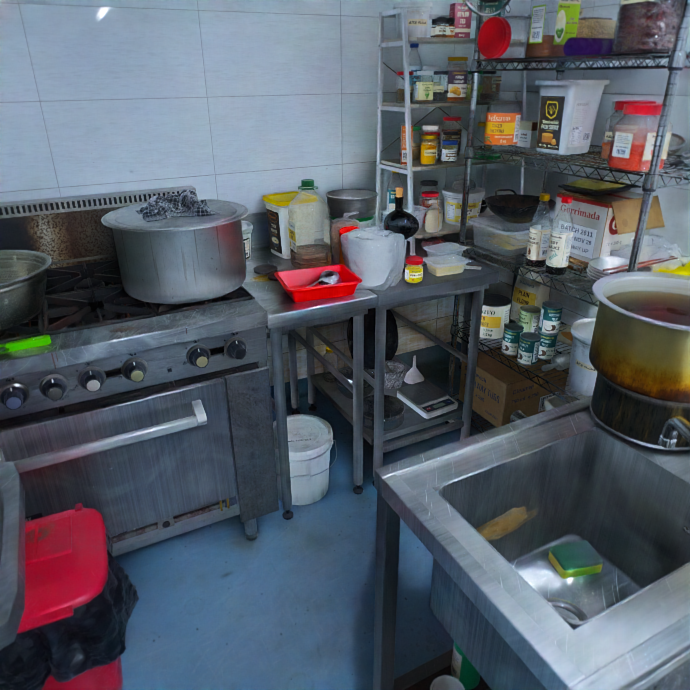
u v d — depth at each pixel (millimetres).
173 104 2204
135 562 1985
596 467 1233
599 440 1208
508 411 2425
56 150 2083
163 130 2222
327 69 2427
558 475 1215
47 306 1752
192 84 2208
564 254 1933
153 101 2168
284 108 2406
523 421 1223
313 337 2709
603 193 2006
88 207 2048
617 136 1633
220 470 1859
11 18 1883
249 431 1854
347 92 2506
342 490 2319
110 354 1517
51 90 2008
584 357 1925
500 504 1156
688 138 1934
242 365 1757
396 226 2058
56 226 2024
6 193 2062
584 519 1297
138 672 1618
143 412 1656
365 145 2640
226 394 1774
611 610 801
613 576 1221
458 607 1044
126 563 1982
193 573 1939
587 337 1892
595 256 2016
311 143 2518
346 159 2623
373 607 1808
